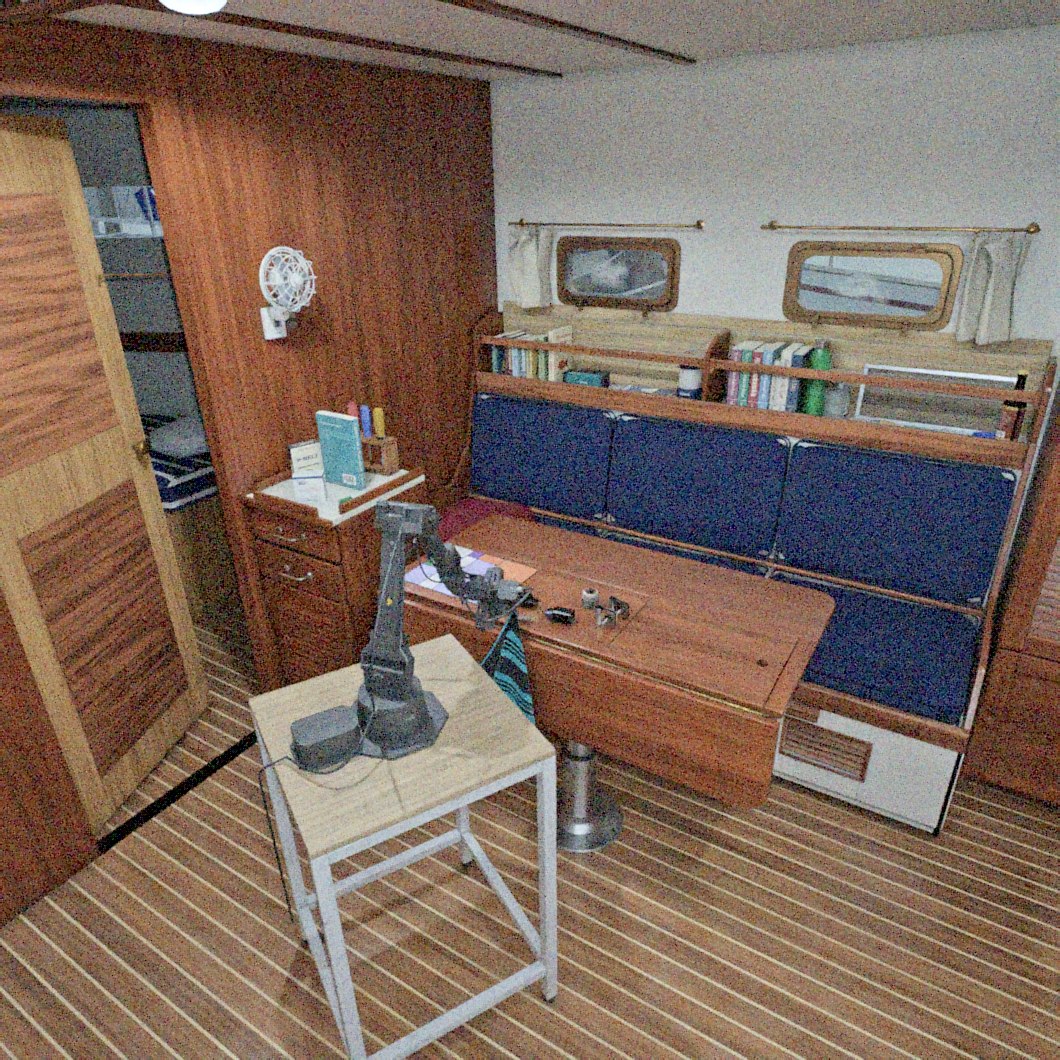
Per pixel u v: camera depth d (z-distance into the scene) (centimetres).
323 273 236.8
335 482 235.5
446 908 196.0
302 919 178.9
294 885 178.3
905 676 208.0
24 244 183.4
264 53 203.7
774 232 251.4
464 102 275.1
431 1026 155.7
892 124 223.0
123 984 179.3
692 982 176.6
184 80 186.9
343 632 228.5
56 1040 167.8
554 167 283.8
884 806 213.5
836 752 215.8
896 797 210.4
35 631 193.7
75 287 199.9
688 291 274.4
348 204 239.4
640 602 194.3
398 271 264.9
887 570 242.4
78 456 204.6
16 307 182.2
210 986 178.3
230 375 216.2
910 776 205.7
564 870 205.9
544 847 150.6
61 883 205.3
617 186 273.7
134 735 233.1
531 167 288.7
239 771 243.3
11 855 191.8
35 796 193.8
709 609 190.4
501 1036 166.5
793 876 202.5
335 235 237.6
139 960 184.7
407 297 271.6
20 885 195.5
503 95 283.8
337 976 133.9
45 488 194.3
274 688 257.2
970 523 226.5
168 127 186.1
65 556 201.8
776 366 248.8
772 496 256.6
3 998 176.8
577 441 291.3
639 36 199.2
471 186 288.5
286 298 213.4
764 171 246.1
